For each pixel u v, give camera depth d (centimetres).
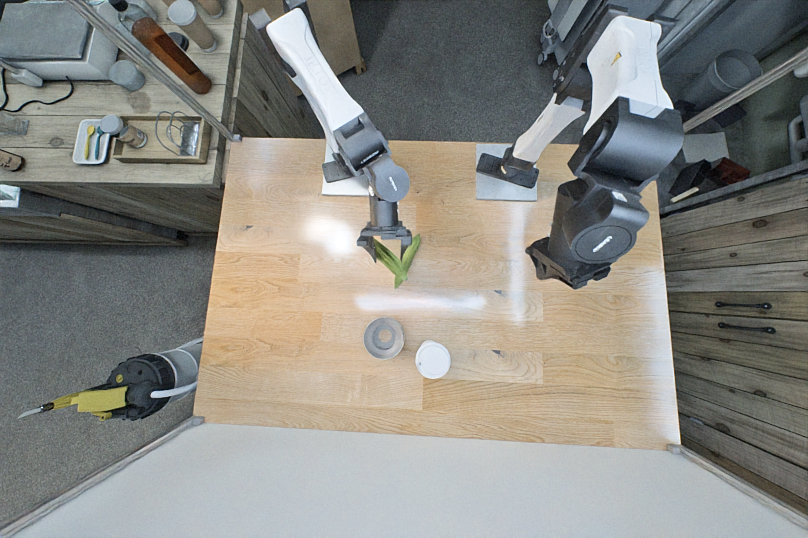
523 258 76.1
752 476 109.2
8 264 177.0
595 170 29.1
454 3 194.9
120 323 169.2
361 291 76.2
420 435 70.4
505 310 74.3
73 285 173.6
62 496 44.2
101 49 85.9
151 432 159.5
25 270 176.1
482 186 78.3
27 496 156.5
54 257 176.7
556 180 79.1
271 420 72.0
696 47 150.5
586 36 36.2
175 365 113.0
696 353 131.6
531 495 50.8
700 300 130.4
